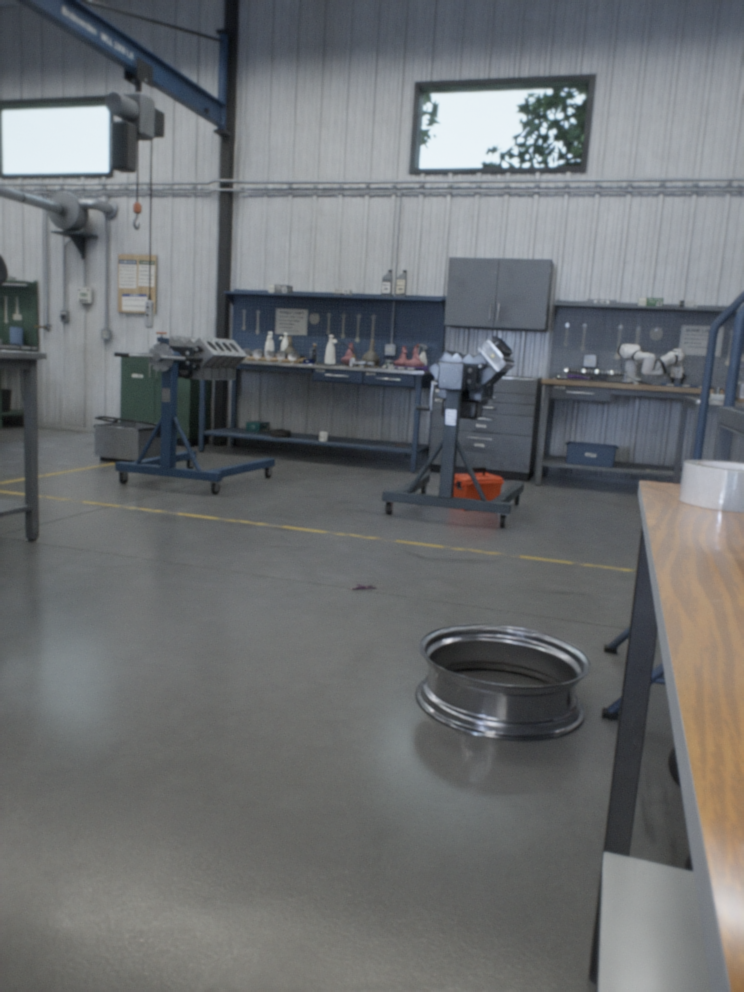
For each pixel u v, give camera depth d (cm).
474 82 702.1
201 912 134.4
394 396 766.9
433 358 745.1
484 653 246.7
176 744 191.4
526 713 206.1
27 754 182.6
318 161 754.9
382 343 757.6
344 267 762.9
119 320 843.6
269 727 203.1
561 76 680.5
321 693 225.7
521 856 155.3
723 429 171.6
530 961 127.7
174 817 161.4
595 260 695.8
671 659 42.4
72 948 124.7
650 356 636.4
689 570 62.0
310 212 765.5
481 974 124.4
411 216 736.9
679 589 56.1
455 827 163.8
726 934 21.2
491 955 128.5
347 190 747.7
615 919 104.9
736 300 246.8
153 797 168.1
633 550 438.4
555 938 133.3
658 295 684.4
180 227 807.9
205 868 146.0
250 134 771.4
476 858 153.8
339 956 126.4
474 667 248.9
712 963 21.9
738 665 41.6
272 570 352.7
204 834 156.3
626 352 653.9
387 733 203.7
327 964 124.5
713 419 686.0
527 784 182.6
